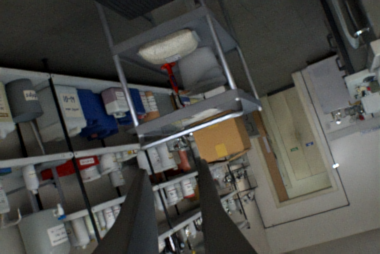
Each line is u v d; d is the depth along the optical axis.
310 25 4.477
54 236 2.599
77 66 3.305
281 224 7.551
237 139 2.026
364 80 2.191
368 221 6.985
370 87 2.619
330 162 7.208
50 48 2.763
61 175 3.179
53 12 2.284
